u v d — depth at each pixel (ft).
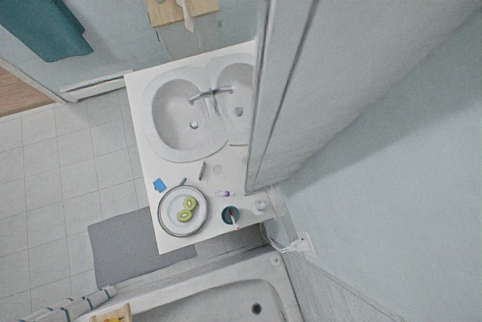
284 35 0.314
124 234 5.519
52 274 5.310
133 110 3.377
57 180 5.915
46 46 4.436
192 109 3.834
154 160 3.165
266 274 3.896
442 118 0.514
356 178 0.933
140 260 5.353
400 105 0.615
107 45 5.225
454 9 0.372
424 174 0.605
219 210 2.972
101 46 5.202
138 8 4.651
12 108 6.497
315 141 0.965
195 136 3.712
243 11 0.346
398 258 0.819
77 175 5.946
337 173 1.081
